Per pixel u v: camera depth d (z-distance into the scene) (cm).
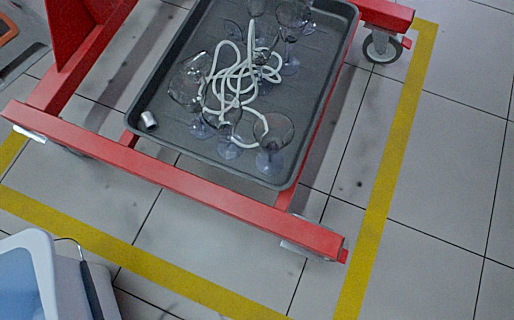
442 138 94.6
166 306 79.4
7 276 60.5
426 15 110.5
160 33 107.7
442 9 111.4
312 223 65.7
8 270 58.2
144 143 94.2
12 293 70.4
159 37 107.2
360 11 86.6
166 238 85.0
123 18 88.3
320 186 89.7
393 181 90.1
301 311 78.9
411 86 100.6
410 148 93.6
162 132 74.1
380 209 87.4
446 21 109.6
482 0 112.8
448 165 91.8
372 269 82.2
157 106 76.4
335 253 63.4
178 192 68.1
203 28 84.2
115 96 99.5
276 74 78.7
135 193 89.1
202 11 84.8
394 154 92.9
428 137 94.8
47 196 88.8
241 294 80.3
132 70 102.7
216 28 84.2
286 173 70.7
